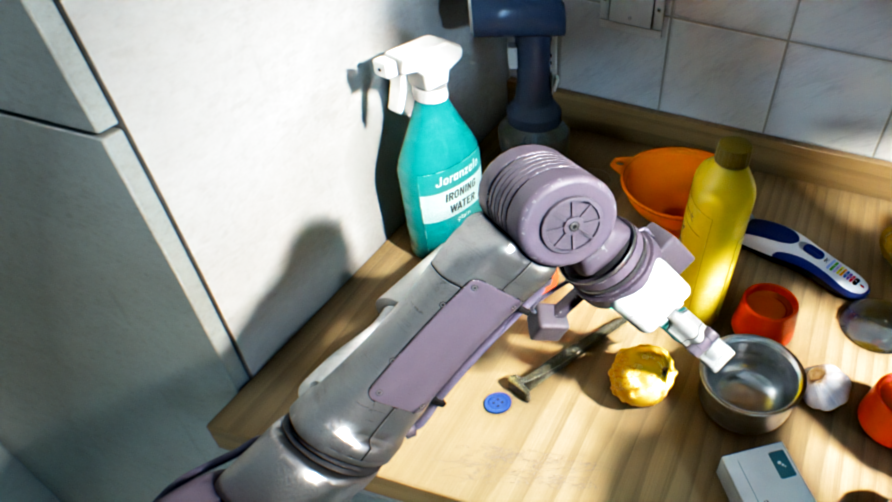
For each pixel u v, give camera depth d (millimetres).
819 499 647
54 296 639
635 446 668
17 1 409
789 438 692
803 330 802
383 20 719
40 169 514
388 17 725
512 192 439
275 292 681
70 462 936
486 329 461
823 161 993
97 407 789
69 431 861
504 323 482
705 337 567
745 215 668
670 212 908
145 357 677
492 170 464
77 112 461
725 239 680
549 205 431
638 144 1056
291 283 700
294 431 440
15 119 483
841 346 789
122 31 463
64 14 431
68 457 925
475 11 763
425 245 805
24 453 956
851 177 998
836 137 976
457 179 769
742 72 948
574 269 495
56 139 486
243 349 662
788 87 945
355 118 720
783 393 709
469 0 763
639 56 974
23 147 501
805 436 695
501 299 454
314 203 697
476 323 454
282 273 682
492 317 458
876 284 873
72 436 870
